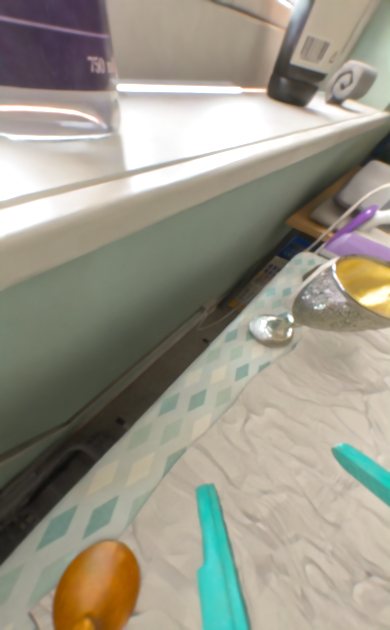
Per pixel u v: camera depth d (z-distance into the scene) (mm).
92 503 149
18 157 84
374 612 143
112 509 149
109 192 82
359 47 401
